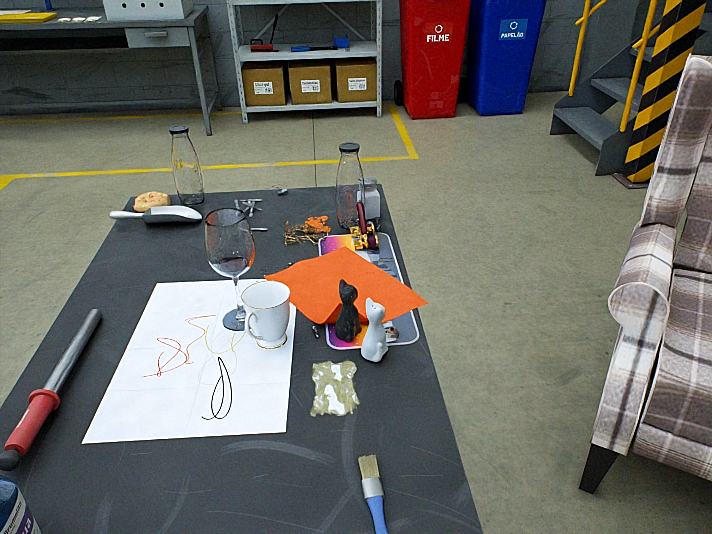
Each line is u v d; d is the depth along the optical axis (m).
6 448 0.792
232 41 4.136
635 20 4.771
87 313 1.104
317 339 1.021
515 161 3.679
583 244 2.759
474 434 1.778
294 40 4.622
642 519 1.528
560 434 1.773
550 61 4.887
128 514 0.733
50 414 0.883
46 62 4.564
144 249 1.311
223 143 4.090
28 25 3.743
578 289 2.437
